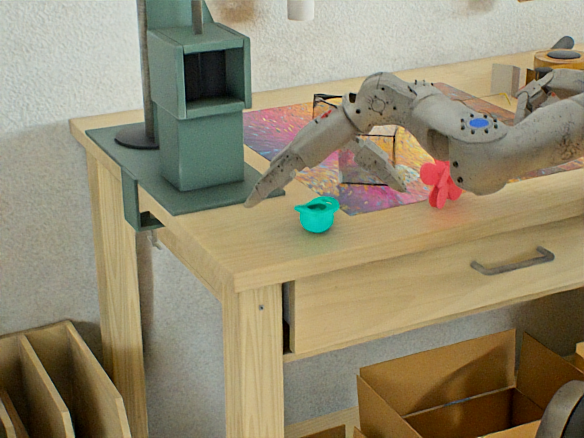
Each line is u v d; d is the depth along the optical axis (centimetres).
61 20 183.1
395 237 139.8
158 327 211.9
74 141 191.3
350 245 137.6
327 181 158.5
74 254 198.6
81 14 184.3
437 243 142.9
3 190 188.5
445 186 147.9
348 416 232.2
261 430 144.0
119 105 192.8
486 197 152.3
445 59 221.2
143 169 161.8
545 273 157.9
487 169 116.4
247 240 139.3
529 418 216.7
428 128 121.7
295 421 235.6
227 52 152.6
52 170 191.3
